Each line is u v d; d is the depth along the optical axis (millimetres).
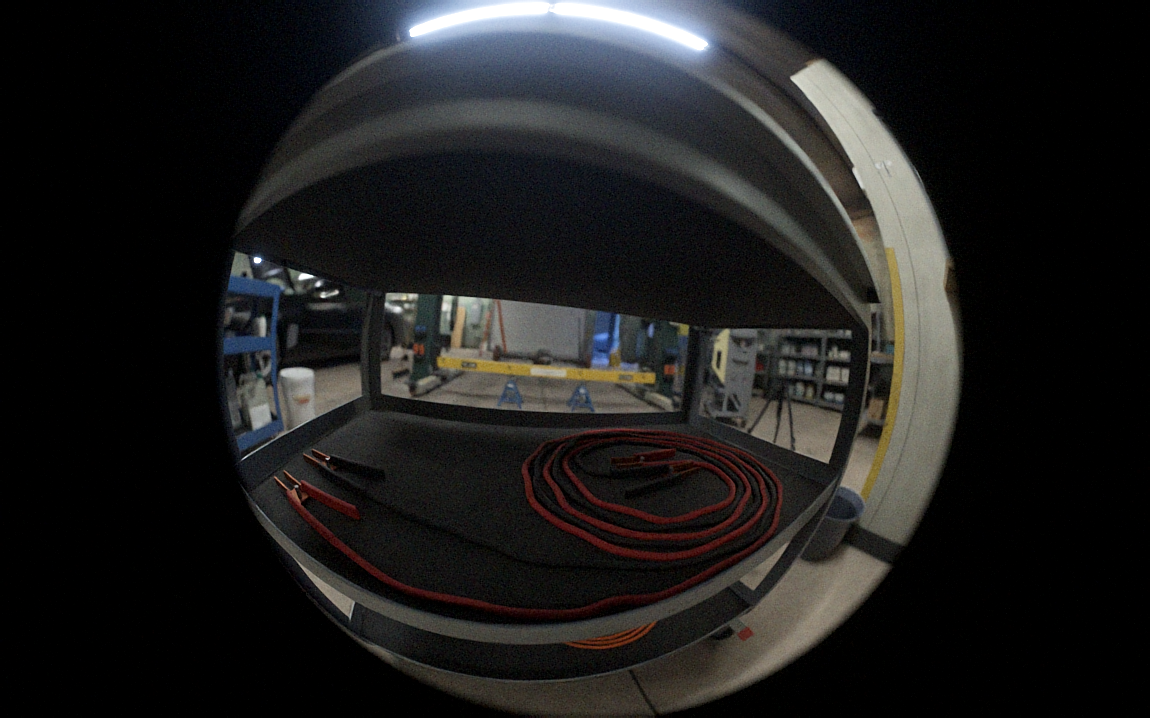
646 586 137
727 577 110
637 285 277
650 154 64
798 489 249
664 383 3343
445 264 227
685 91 59
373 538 111
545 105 52
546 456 410
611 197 103
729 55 687
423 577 100
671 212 108
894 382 331
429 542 147
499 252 195
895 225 227
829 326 269
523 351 9807
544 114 53
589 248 177
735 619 192
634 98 61
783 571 219
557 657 155
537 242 171
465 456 352
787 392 1365
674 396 3756
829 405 2554
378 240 137
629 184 90
